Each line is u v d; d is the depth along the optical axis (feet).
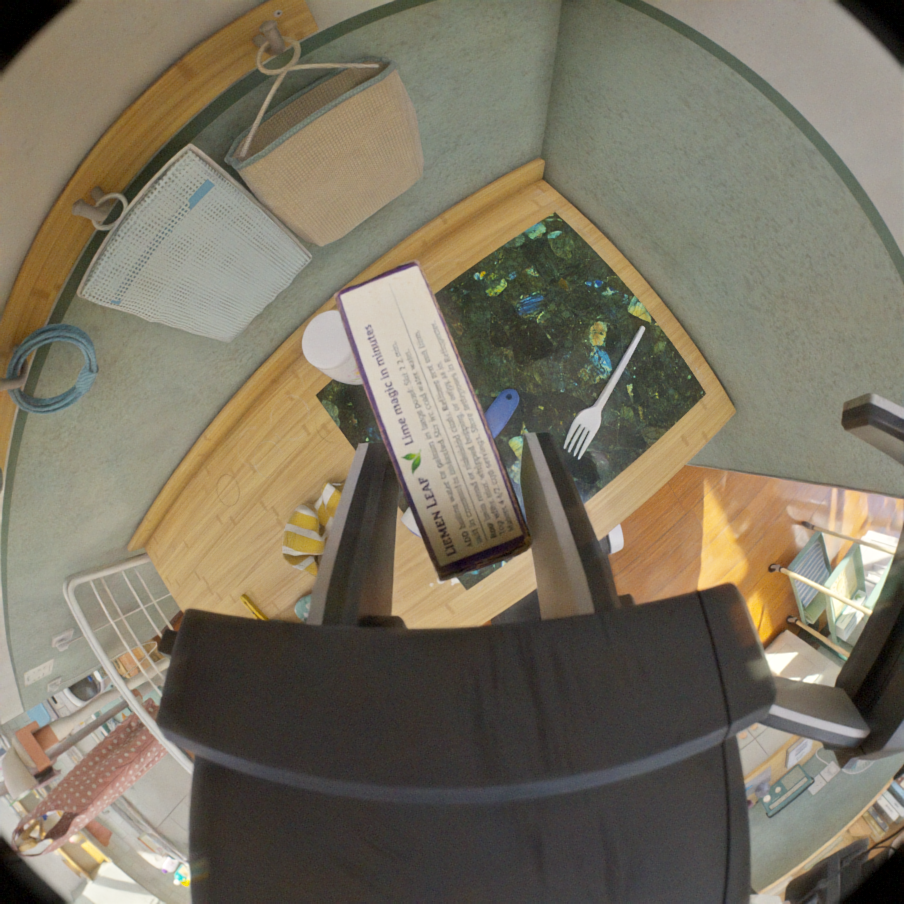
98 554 1.430
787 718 0.168
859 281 0.435
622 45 0.475
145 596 2.713
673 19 0.262
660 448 1.499
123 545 1.654
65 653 1.688
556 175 1.400
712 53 0.292
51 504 0.836
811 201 0.431
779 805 1.559
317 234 0.848
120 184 0.358
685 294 1.299
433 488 0.300
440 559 0.300
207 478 1.729
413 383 0.299
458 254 1.547
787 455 1.228
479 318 1.549
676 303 1.406
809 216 0.474
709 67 0.345
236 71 0.320
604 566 0.202
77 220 0.326
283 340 1.503
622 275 1.476
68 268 0.392
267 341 1.415
